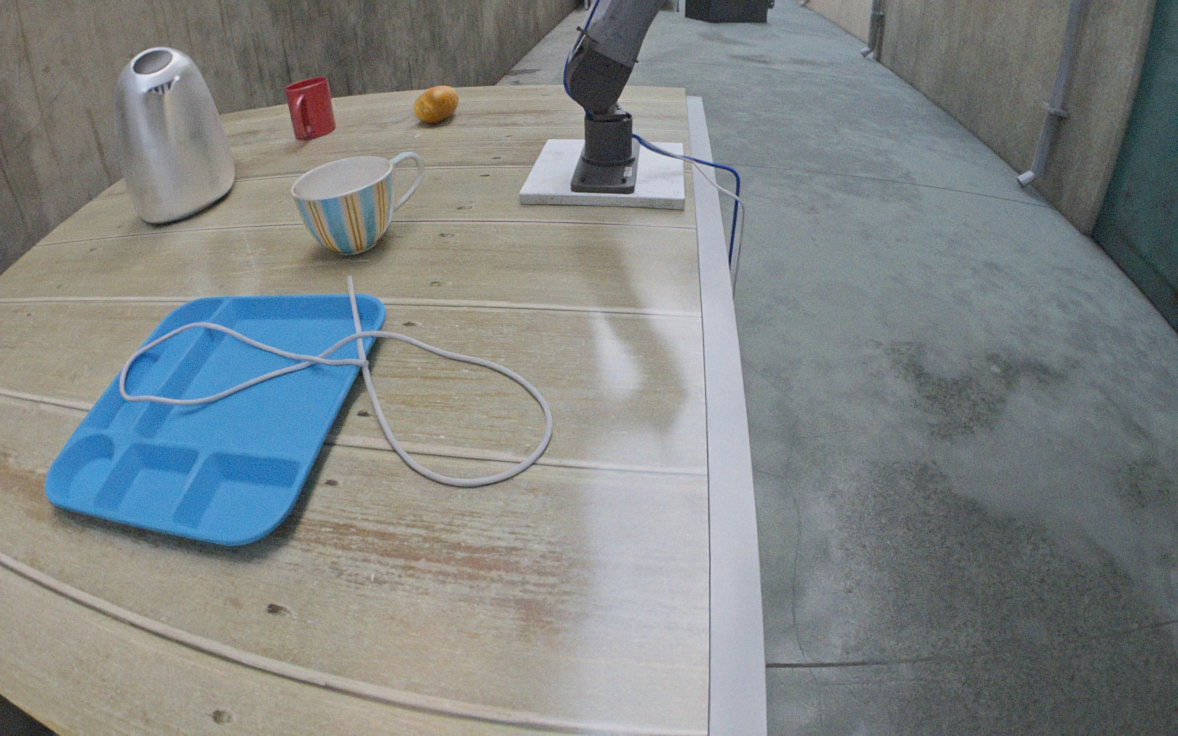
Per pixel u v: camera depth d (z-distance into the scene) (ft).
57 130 2.749
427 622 1.028
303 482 1.195
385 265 1.985
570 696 0.928
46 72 2.515
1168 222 6.043
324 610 1.033
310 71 5.878
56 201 2.872
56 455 1.293
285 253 2.091
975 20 10.876
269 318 1.745
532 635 1.015
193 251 2.166
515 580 1.101
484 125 3.119
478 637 1.009
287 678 0.919
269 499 1.220
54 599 0.960
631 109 3.297
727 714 0.904
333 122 3.225
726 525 1.204
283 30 5.191
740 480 1.292
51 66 2.543
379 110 3.513
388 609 1.044
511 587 1.090
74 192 3.025
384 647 0.984
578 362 1.583
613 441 1.372
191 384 1.514
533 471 1.306
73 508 1.083
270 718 0.856
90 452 1.270
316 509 1.215
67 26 2.568
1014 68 9.633
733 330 1.700
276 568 1.096
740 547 1.162
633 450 1.351
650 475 1.295
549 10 18.987
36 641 0.871
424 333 1.687
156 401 1.367
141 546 1.103
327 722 0.865
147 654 0.910
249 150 3.139
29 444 1.318
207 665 0.916
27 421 1.392
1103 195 7.557
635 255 1.999
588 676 0.956
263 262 2.049
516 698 0.923
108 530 1.125
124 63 3.219
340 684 0.922
